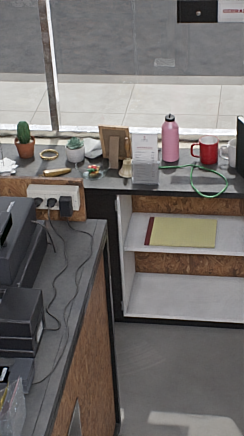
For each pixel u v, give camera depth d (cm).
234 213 388.5
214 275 408.4
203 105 577.6
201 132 379.5
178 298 396.0
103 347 307.8
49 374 233.7
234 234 377.0
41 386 230.6
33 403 225.7
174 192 347.6
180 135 380.2
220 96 587.5
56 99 379.8
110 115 572.0
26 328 233.4
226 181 349.9
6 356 239.8
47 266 274.7
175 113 569.9
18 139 376.1
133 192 350.2
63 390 236.3
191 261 405.9
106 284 306.8
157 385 363.2
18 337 235.8
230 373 367.2
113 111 576.6
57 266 274.5
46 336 247.0
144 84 609.2
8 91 609.7
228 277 407.3
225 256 401.7
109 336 319.6
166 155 364.8
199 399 355.6
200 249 368.9
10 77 629.2
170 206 391.2
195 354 377.7
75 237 287.4
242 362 372.4
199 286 402.6
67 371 240.5
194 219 386.7
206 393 358.2
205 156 360.8
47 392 228.7
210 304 391.4
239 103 577.3
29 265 260.9
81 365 268.7
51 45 367.6
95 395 295.3
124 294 383.5
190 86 602.9
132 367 372.7
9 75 632.1
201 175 356.0
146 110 575.6
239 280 405.0
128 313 389.0
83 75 626.6
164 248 370.7
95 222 294.3
